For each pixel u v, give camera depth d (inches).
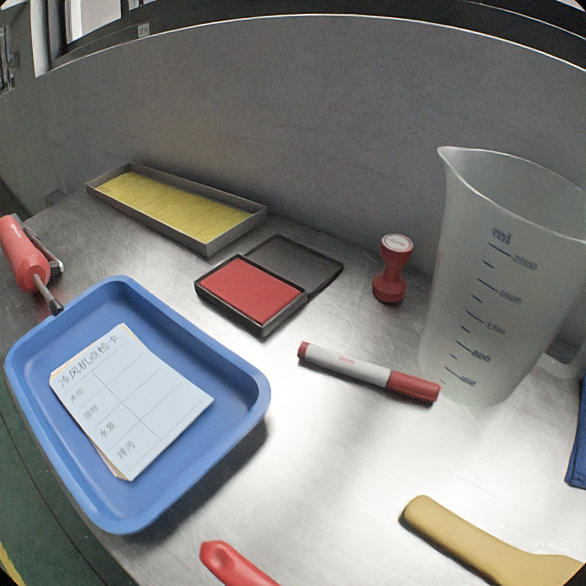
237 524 8.74
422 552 7.71
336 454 10.55
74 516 32.01
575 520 7.04
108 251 19.30
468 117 12.03
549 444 9.71
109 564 27.96
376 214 17.66
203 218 20.86
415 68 12.20
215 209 21.65
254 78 17.42
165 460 10.15
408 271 17.48
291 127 17.91
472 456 9.99
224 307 15.15
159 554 7.73
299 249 18.73
